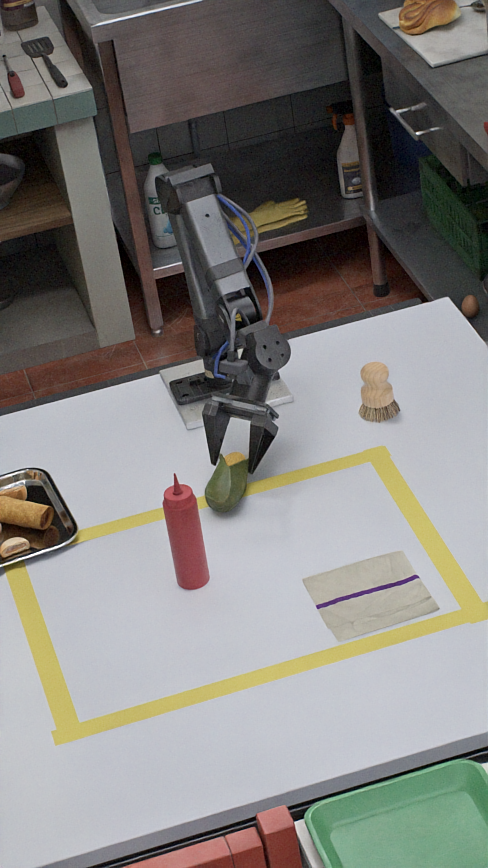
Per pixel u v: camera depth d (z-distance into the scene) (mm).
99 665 3134
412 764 2893
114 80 5118
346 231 5868
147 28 5049
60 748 2990
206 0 5055
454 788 2601
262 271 3593
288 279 5684
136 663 3126
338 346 3805
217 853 2527
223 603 3219
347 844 2548
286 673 3060
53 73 5164
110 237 5353
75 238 5361
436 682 2998
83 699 3073
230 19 5104
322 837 2543
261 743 2941
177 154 5955
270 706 3004
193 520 3190
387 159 5761
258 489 3461
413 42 4683
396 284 5582
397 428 3556
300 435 3579
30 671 3145
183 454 3579
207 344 3625
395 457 3484
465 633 3080
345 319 3888
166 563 3325
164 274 5431
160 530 3402
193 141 5906
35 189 5447
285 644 3116
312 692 3017
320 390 3689
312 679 3041
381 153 5796
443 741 2893
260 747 2934
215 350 3635
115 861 2853
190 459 3563
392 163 5736
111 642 3176
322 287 5623
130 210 5310
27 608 3275
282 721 2973
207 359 3649
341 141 5526
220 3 5069
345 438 3552
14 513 3440
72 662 3149
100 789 2907
